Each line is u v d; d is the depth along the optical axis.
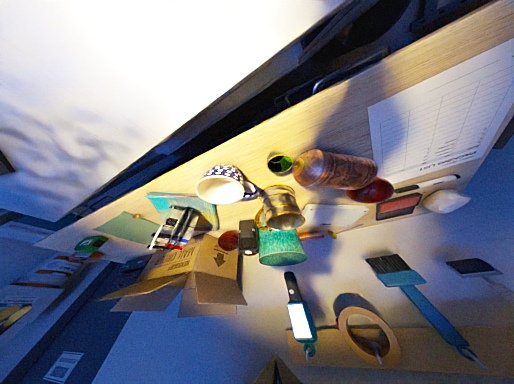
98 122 0.235
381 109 0.234
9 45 0.169
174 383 0.443
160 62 0.184
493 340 0.266
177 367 0.472
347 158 0.240
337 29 0.392
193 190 0.362
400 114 0.241
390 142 0.279
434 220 0.468
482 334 0.275
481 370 0.251
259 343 0.426
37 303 1.094
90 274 1.396
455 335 0.267
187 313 0.528
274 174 0.332
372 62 0.378
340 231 0.540
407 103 0.228
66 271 1.299
